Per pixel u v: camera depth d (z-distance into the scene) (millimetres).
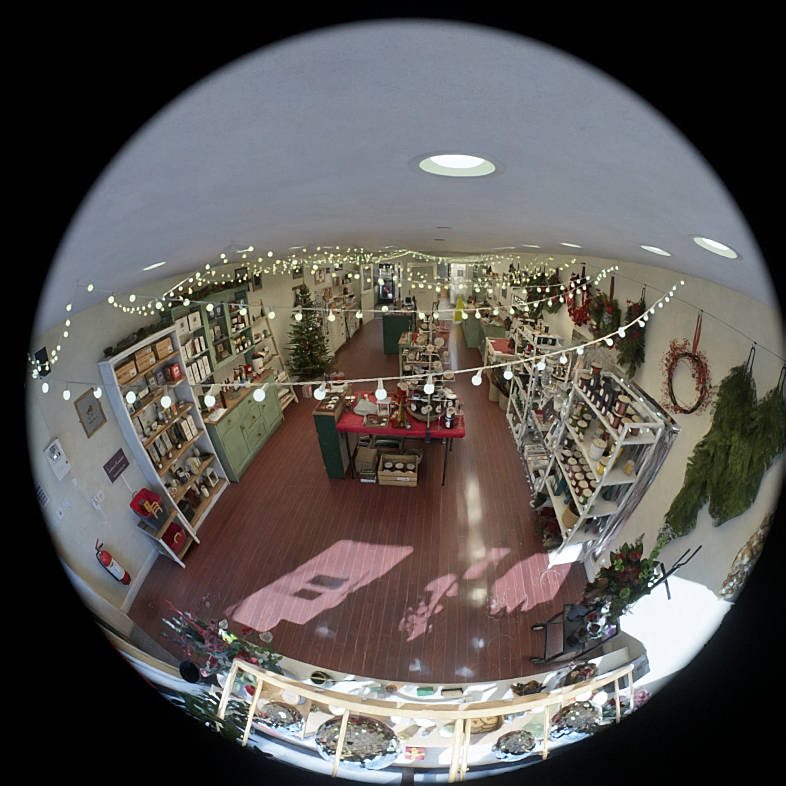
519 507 2658
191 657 964
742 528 423
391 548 2301
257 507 2615
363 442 3411
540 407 3026
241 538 2228
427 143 300
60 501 668
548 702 208
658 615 785
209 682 638
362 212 950
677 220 294
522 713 489
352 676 1044
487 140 267
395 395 3180
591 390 1709
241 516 2473
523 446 3380
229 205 474
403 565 2142
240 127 157
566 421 2095
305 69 88
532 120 179
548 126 182
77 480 931
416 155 355
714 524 606
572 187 393
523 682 928
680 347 1010
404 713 226
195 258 1289
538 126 190
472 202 740
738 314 546
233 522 2384
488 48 65
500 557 2157
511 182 464
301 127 206
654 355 1357
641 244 710
